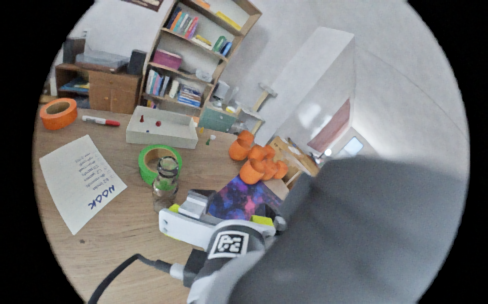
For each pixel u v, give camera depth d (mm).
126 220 129
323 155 3217
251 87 1788
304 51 1454
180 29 632
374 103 1821
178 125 398
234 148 425
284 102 1742
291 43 1383
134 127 258
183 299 97
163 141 287
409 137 1287
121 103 690
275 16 967
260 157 487
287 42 1351
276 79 1855
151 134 250
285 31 1190
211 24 818
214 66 1244
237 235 78
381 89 1297
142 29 518
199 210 107
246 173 368
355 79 1739
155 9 435
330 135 3552
